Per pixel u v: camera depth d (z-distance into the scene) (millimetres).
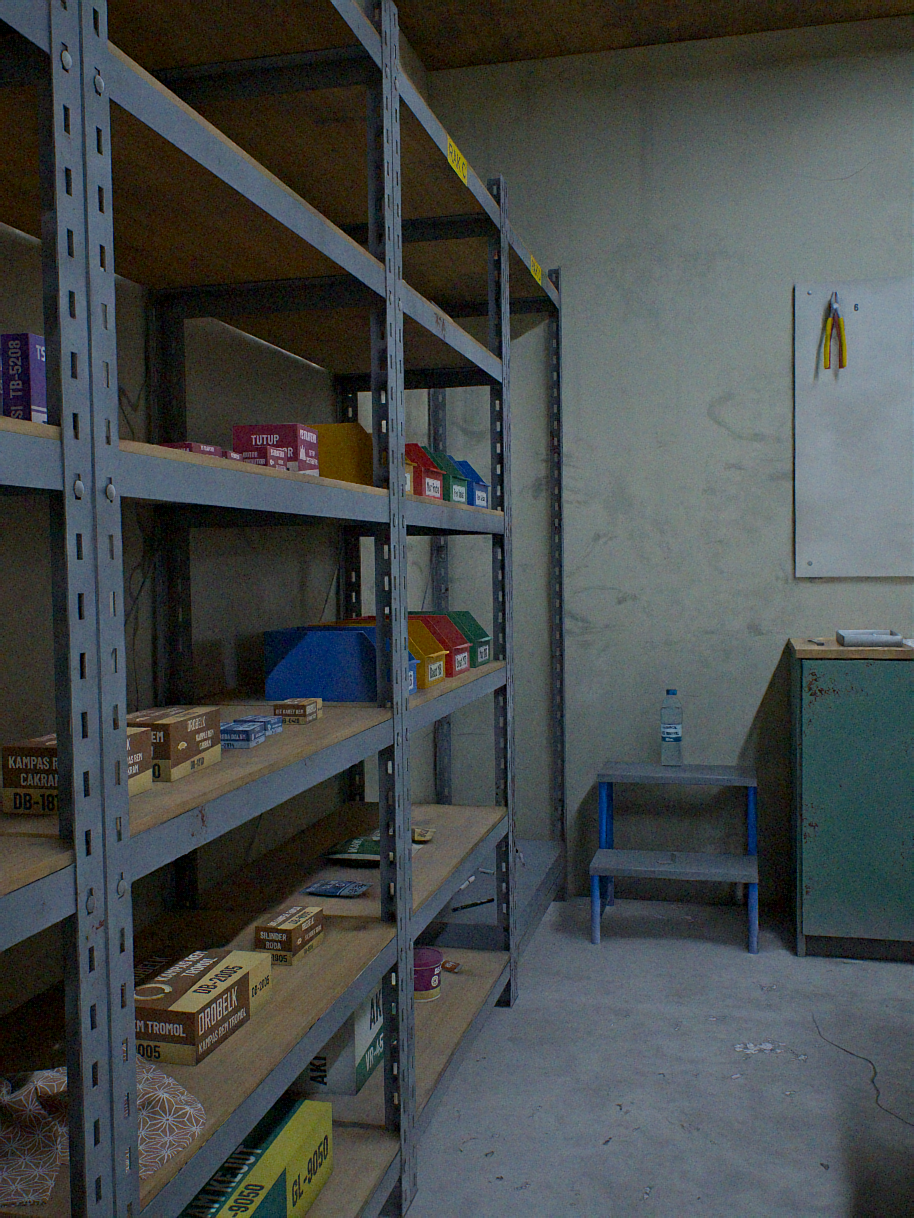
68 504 956
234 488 1274
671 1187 1963
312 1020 1505
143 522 1915
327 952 1752
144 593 1917
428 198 2572
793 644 3194
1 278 1550
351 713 1822
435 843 2422
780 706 3491
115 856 1025
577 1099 2289
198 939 1822
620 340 3551
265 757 1418
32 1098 1164
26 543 1602
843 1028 2614
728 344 3477
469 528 2369
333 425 1957
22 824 1067
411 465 2055
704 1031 2609
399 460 1879
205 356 2138
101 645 1004
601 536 3594
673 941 3225
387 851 1899
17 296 1584
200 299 1928
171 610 1969
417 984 2471
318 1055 2056
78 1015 1016
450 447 3693
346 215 2688
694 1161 2047
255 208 1482
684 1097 2291
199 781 1266
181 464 1154
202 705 1955
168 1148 1161
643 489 3556
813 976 2941
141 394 1910
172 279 1842
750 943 3113
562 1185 1975
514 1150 2094
